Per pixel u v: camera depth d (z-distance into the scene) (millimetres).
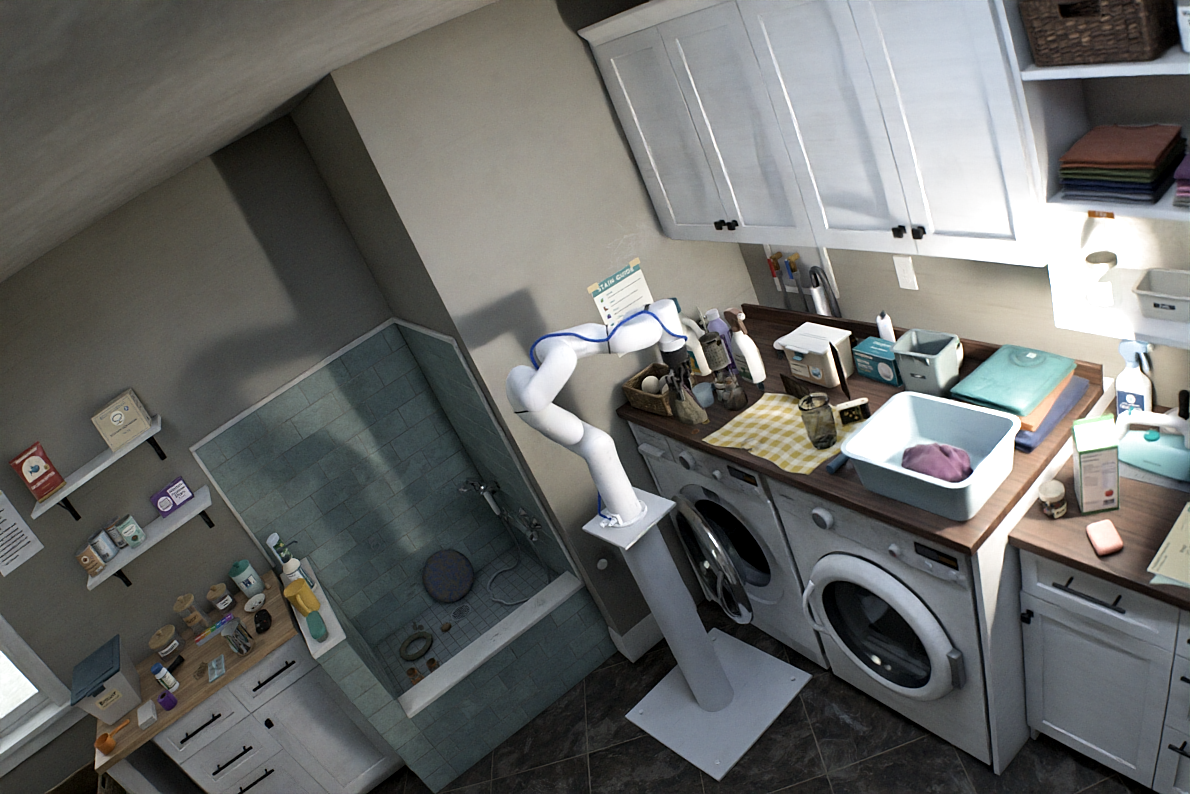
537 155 2425
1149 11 1084
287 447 2938
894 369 2185
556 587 3028
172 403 2662
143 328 2547
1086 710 1789
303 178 2759
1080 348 1927
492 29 2243
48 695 2536
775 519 2323
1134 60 1143
